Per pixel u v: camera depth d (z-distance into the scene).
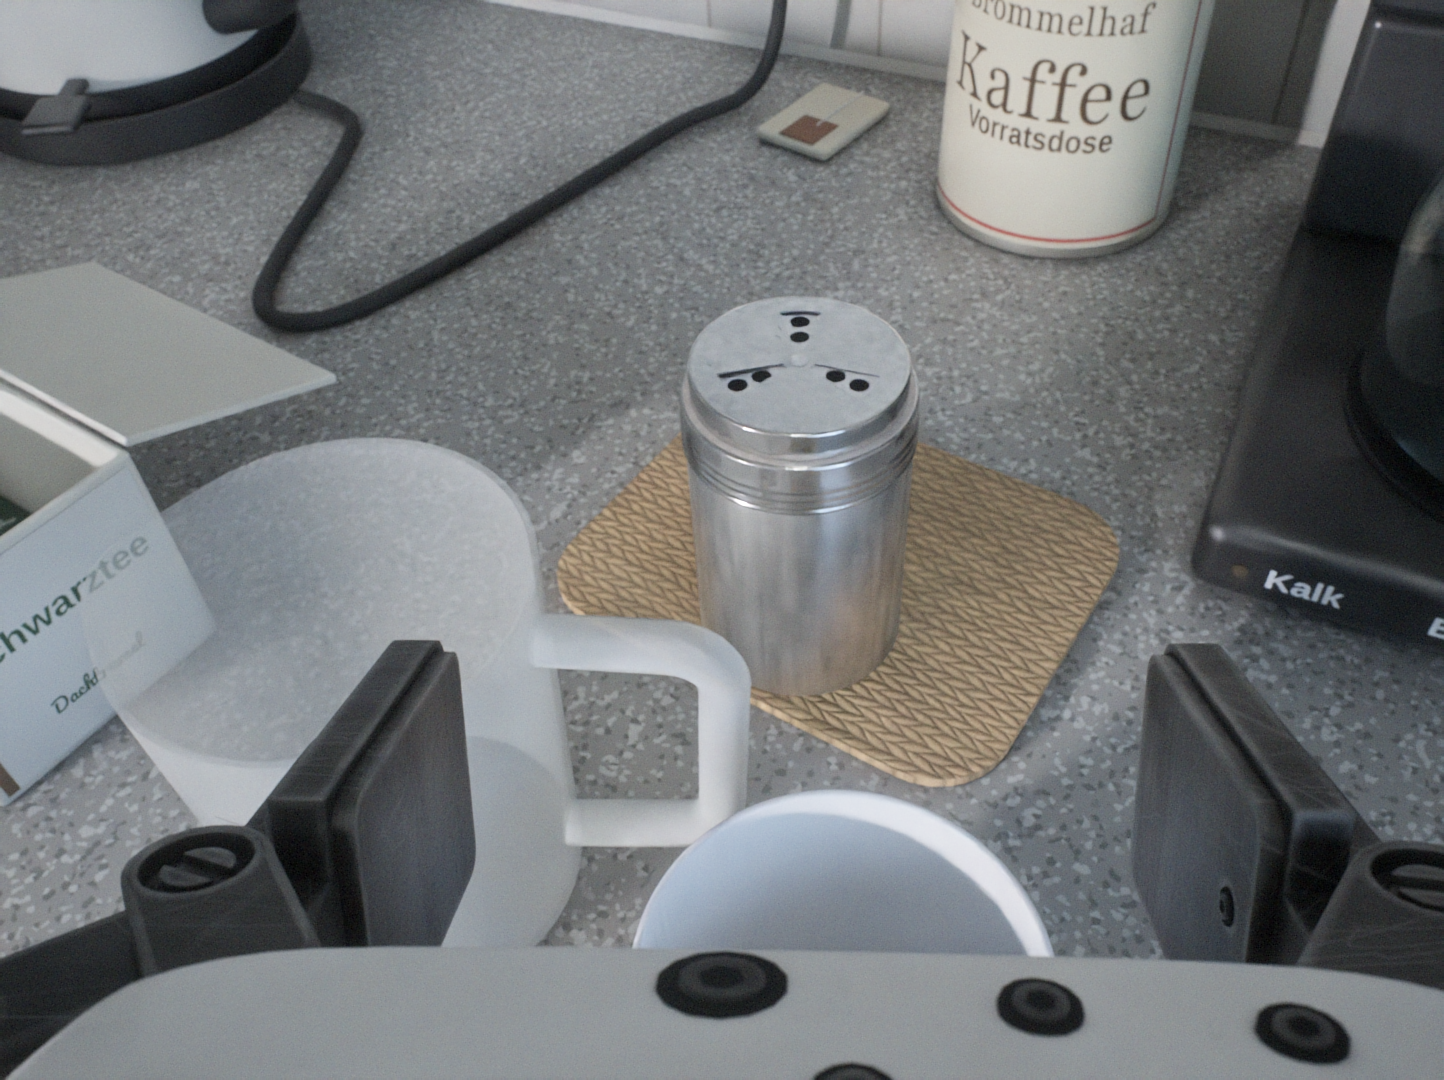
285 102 0.674
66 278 0.459
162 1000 0.080
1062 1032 0.073
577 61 0.691
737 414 0.316
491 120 0.649
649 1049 0.072
